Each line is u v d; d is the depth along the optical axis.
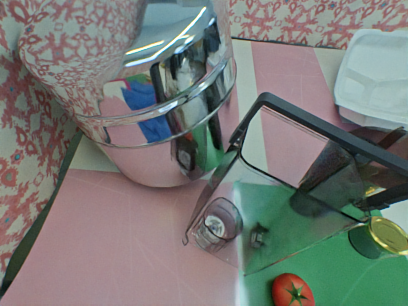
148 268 0.411
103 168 0.512
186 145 0.357
